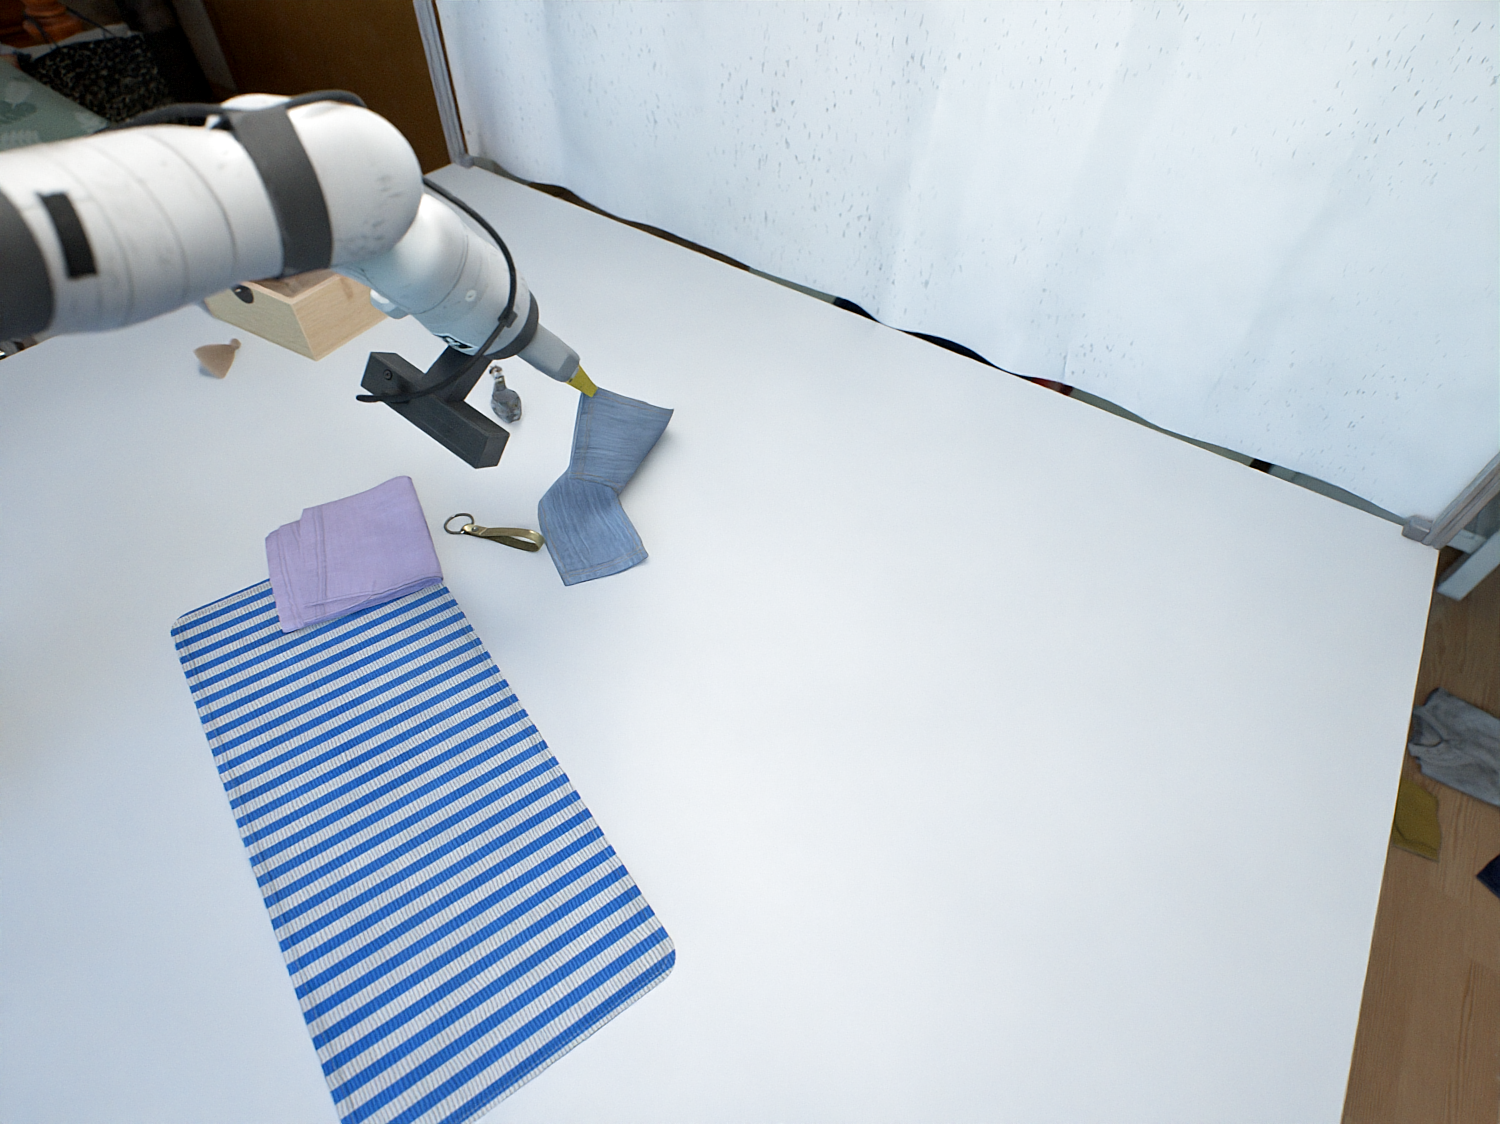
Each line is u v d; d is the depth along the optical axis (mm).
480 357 566
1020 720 751
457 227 511
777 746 725
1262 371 937
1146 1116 552
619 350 1109
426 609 808
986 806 694
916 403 1054
